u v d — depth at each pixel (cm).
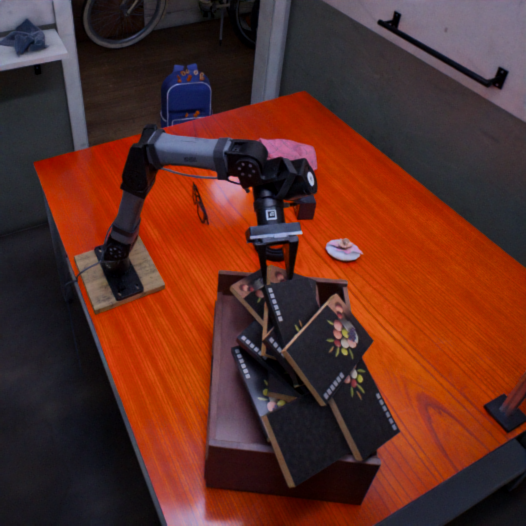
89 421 180.7
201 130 194.0
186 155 106.2
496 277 140.1
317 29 227.6
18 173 233.6
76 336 206.8
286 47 253.5
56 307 217.5
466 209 175.0
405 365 120.2
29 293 223.1
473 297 135.0
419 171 190.9
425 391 115.4
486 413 111.5
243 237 151.7
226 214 159.1
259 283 111.6
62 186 169.4
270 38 247.7
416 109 185.4
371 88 204.5
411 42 171.3
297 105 207.3
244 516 96.7
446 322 129.2
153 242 150.2
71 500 161.8
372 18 195.4
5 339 205.8
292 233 101.5
